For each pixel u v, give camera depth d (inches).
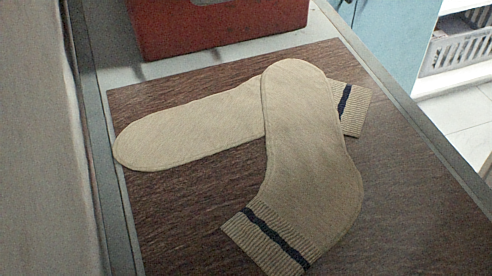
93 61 18.86
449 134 64.14
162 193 14.26
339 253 12.86
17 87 8.58
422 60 58.09
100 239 13.92
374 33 51.61
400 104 17.07
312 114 16.34
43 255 7.33
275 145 15.43
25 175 7.52
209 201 14.05
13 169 6.95
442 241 13.11
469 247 12.98
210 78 17.95
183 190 14.33
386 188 14.37
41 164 8.86
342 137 15.66
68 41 20.11
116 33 20.05
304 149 15.29
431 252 12.88
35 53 11.37
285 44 19.49
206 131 15.90
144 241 13.13
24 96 8.95
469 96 69.40
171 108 16.70
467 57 69.22
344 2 46.91
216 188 14.38
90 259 11.36
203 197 14.15
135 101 17.07
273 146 15.40
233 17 18.54
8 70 8.25
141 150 15.32
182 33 18.22
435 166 14.96
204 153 15.23
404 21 51.95
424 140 15.78
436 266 12.60
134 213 13.76
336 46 19.33
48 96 11.58
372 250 12.93
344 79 17.89
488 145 62.75
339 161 14.99
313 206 13.81
